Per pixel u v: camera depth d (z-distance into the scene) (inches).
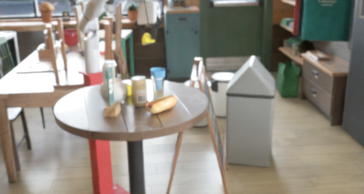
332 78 157.80
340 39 166.12
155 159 138.06
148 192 118.71
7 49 168.71
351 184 121.29
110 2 185.31
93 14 87.28
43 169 132.58
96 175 104.66
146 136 58.43
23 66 139.77
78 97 72.56
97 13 87.17
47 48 155.17
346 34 165.37
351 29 168.25
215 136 110.39
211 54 239.86
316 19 167.44
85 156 140.87
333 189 118.84
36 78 127.27
